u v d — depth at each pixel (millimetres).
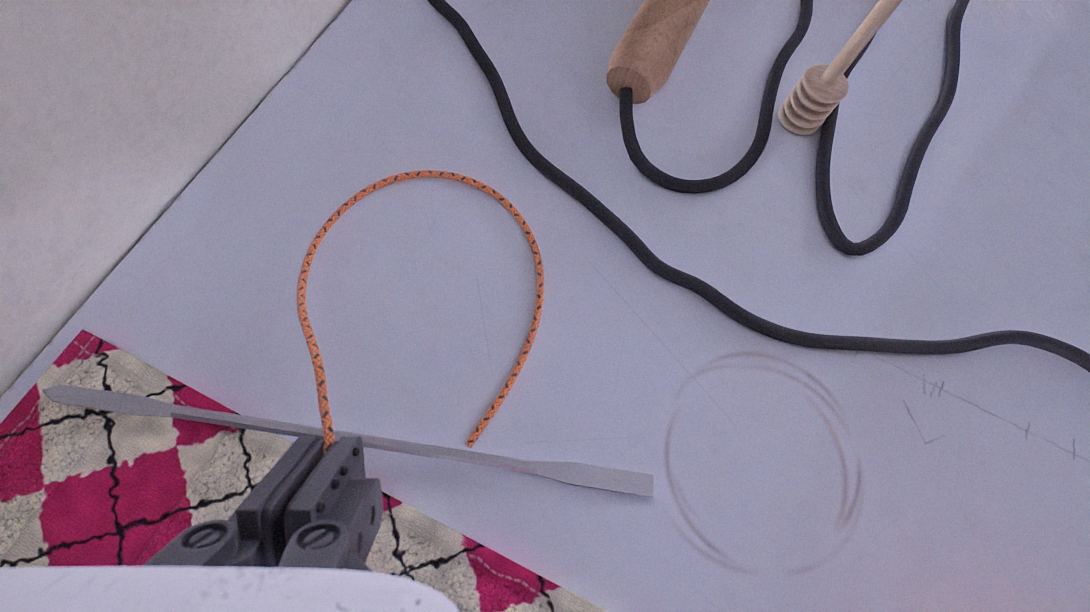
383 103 262
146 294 221
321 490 142
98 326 215
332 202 242
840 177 270
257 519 135
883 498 217
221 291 224
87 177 198
